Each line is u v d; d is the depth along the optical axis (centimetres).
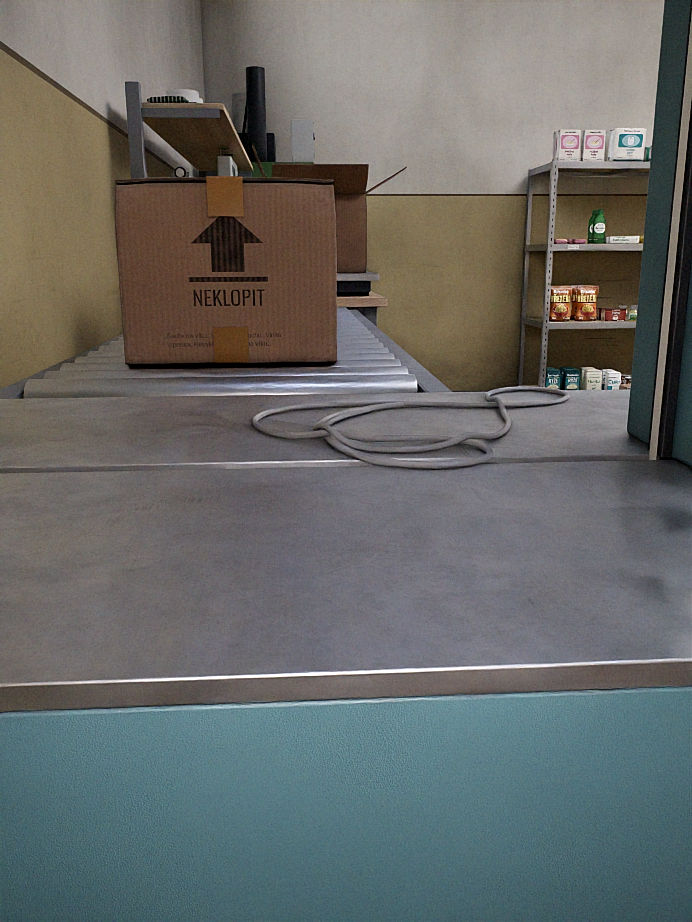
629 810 31.2
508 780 30.5
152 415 75.6
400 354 130.1
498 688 29.5
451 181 512.8
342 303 242.3
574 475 54.4
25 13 159.9
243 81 490.1
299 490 51.2
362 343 135.4
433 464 55.9
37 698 28.4
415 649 30.5
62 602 34.8
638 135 464.9
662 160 58.8
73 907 30.7
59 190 180.9
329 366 112.1
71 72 192.7
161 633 31.9
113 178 235.8
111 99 235.2
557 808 31.0
